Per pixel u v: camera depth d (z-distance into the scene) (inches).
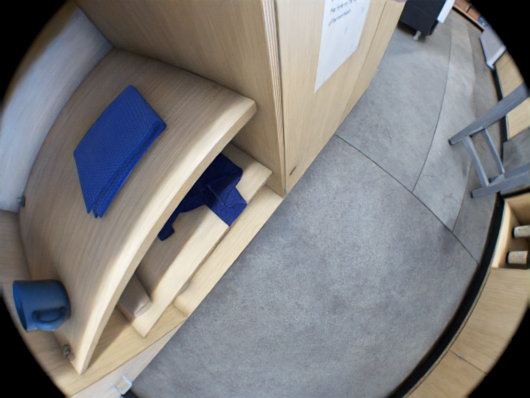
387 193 28.65
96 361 7.70
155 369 25.67
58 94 9.44
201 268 24.90
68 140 9.06
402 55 34.77
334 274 27.16
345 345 24.22
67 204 7.77
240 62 5.42
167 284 15.51
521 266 15.55
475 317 15.67
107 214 7.15
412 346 21.96
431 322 22.43
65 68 8.46
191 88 7.98
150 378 25.11
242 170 16.44
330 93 11.45
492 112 14.83
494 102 28.92
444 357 15.98
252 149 14.62
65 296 6.26
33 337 3.98
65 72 8.74
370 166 29.88
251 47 4.42
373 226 27.90
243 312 27.34
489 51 28.38
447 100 30.83
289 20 3.63
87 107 9.44
